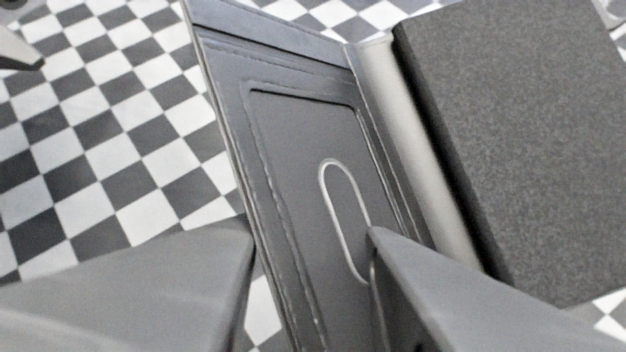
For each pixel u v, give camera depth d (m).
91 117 0.348
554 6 0.140
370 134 0.130
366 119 0.132
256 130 0.090
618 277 0.122
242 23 0.103
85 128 0.341
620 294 0.241
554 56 0.136
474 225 0.130
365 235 0.107
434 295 0.062
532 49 0.137
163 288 0.054
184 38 0.397
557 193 0.127
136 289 0.053
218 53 0.091
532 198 0.127
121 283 0.054
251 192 0.082
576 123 0.131
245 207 0.081
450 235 0.134
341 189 0.107
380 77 0.145
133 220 0.290
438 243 0.133
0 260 0.279
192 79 0.365
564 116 0.132
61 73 0.381
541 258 0.123
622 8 0.379
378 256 0.088
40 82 0.376
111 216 0.293
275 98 0.101
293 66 0.112
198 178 0.306
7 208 0.302
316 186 0.100
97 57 0.390
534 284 0.121
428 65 0.136
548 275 0.122
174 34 0.402
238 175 0.083
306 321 0.079
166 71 0.373
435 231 0.134
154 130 0.335
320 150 0.107
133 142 0.329
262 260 0.079
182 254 0.067
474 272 0.075
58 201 0.303
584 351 0.051
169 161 0.316
